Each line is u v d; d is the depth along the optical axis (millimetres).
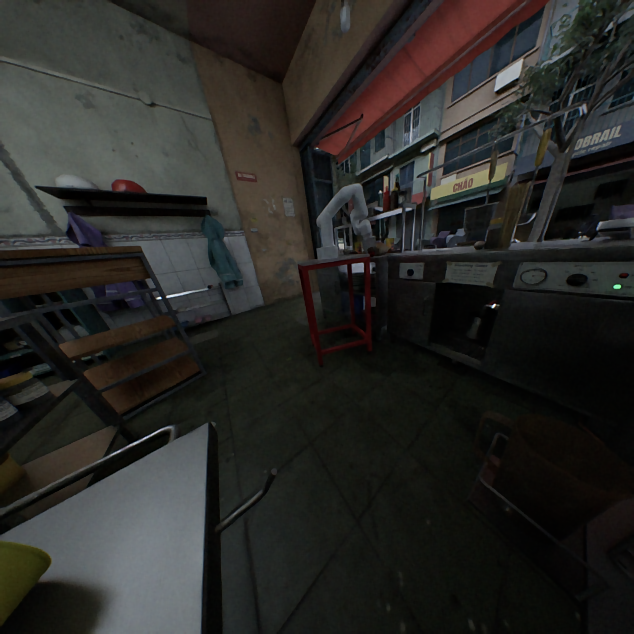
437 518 502
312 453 704
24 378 542
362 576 428
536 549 293
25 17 1282
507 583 398
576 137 668
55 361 643
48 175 1484
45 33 1339
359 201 1036
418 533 481
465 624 362
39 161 1445
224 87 2017
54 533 116
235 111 2127
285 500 579
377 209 1438
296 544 488
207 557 99
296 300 3071
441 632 357
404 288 1127
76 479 158
